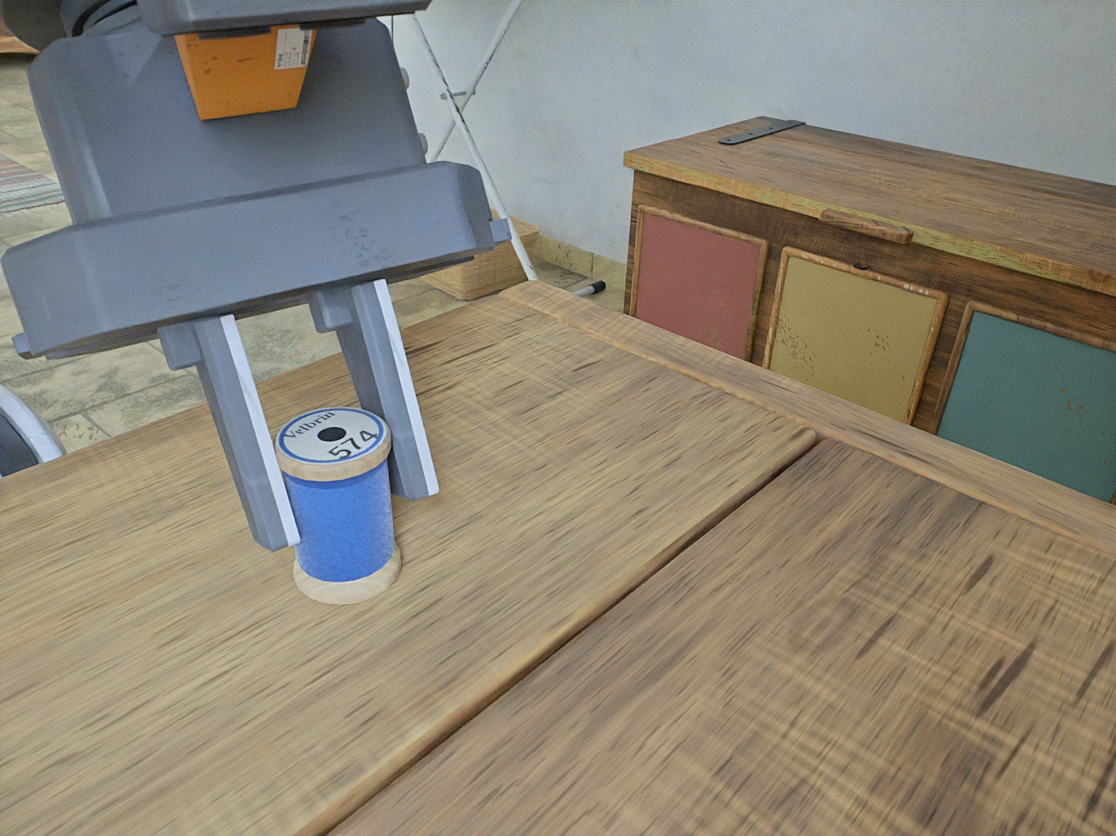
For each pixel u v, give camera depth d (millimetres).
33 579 239
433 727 202
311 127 208
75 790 184
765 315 1480
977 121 1627
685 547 269
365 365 232
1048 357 1184
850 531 269
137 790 184
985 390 1260
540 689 211
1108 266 1111
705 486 287
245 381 210
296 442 218
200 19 130
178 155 195
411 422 232
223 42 174
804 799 188
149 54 190
